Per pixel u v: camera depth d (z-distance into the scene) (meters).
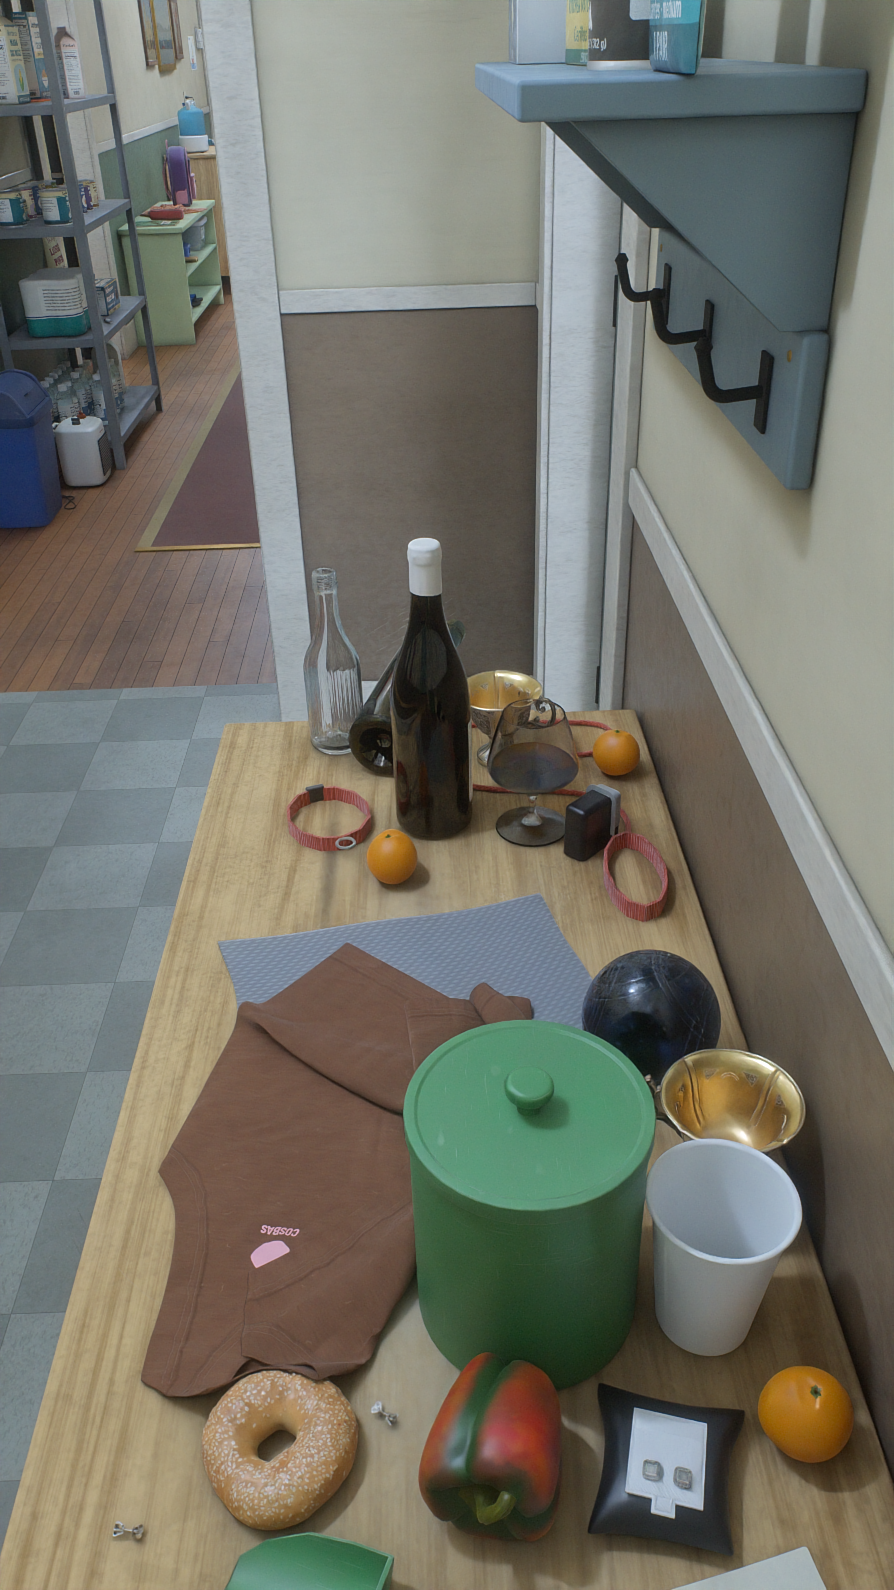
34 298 4.605
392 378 2.540
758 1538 0.649
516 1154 0.659
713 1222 0.765
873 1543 0.645
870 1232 0.706
